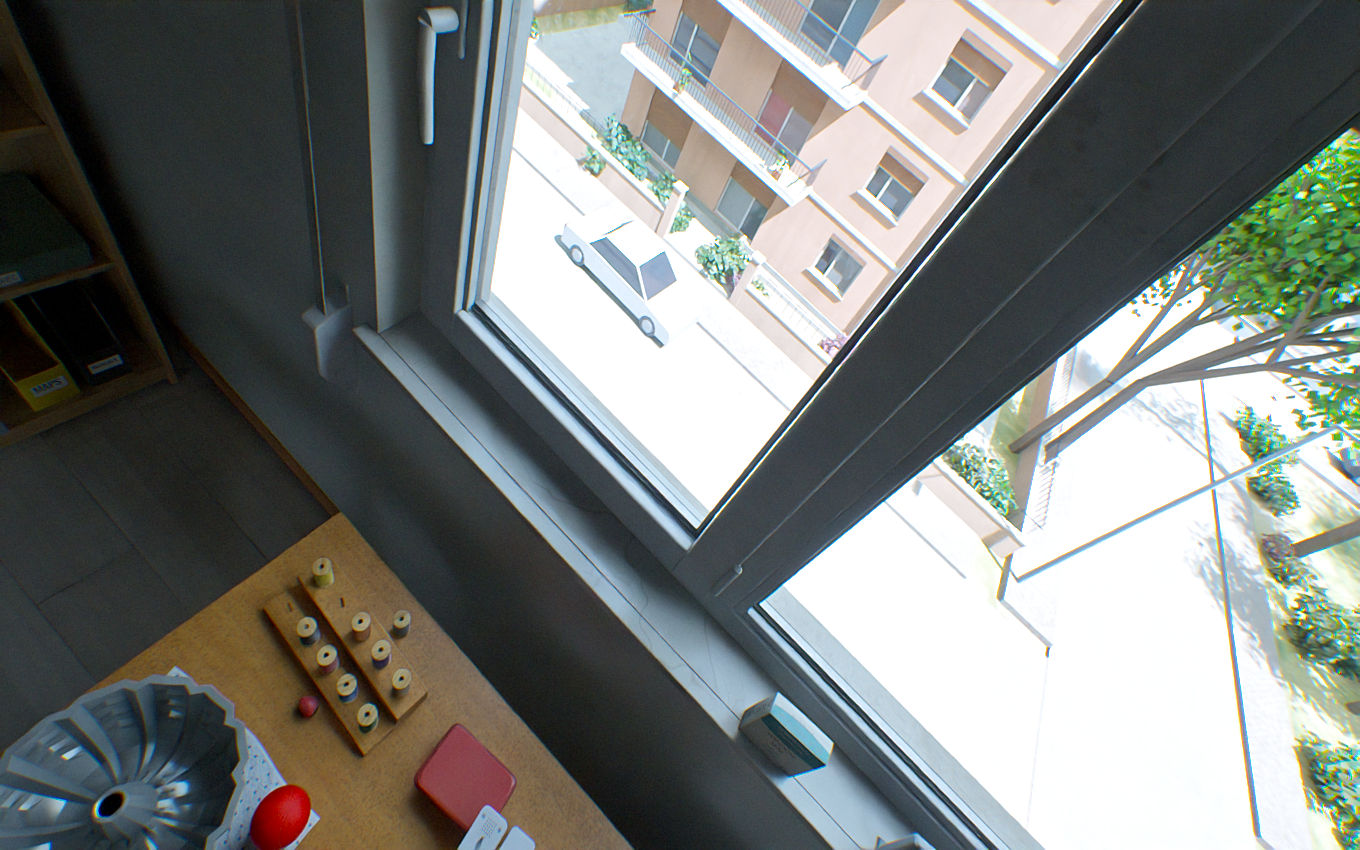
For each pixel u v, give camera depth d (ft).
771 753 2.716
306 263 3.333
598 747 4.267
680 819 3.952
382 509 4.693
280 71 2.546
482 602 4.286
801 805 2.705
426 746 2.948
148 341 5.464
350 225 2.819
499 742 3.077
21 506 4.865
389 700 2.874
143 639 4.688
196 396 5.818
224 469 5.558
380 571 3.302
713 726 2.797
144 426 5.504
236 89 2.855
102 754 2.477
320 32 2.249
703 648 2.937
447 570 4.426
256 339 4.567
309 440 5.024
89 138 4.605
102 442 5.312
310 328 3.125
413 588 5.264
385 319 3.179
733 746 2.771
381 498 4.571
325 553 3.244
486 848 2.606
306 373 4.239
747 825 3.342
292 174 2.927
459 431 3.067
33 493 4.939
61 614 4.598
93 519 4.987
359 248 2.873
